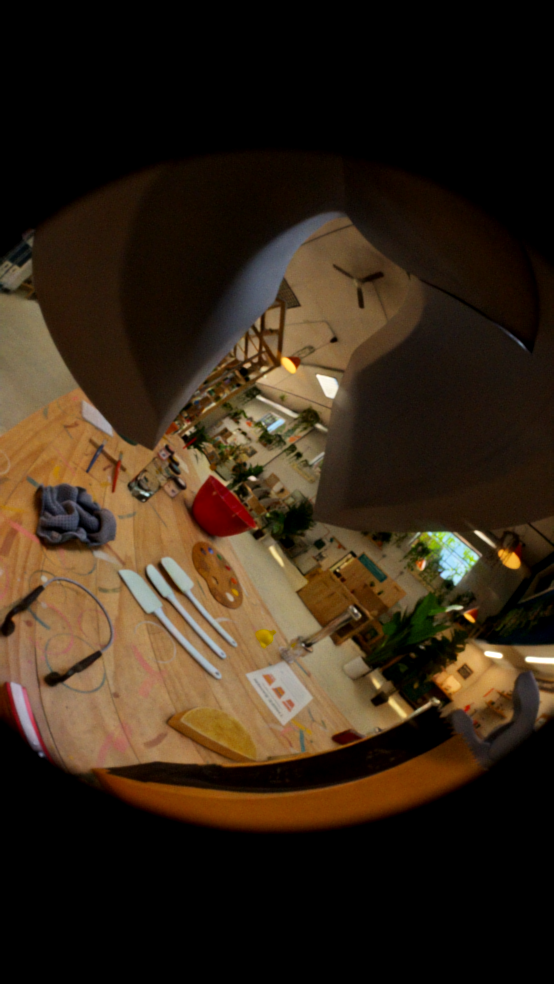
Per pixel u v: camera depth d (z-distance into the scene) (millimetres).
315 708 379
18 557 153
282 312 3631
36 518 219
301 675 503
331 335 5630
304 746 220
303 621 3473
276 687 378
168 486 796
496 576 4418
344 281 3470
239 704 263
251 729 215
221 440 14496
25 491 218
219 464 8350
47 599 160
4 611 90
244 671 365
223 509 802
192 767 60
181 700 198
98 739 58
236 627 501
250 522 1005
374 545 7160
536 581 2844
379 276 2468
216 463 7958
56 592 181
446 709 2522
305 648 525
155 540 514
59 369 1848
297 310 5673
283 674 449
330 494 58
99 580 270
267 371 4290
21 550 163
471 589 4690
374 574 4654
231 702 257
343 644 4106
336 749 59
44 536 207
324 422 11398
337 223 1941
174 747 110
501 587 4128
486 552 5021
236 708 249
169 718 154
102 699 114
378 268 2557
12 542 154
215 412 17968
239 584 735
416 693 3247
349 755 51
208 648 355
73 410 500
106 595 261
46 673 84
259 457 12744
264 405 16393
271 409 15545
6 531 152
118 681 155
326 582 4538
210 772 54
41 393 1312
